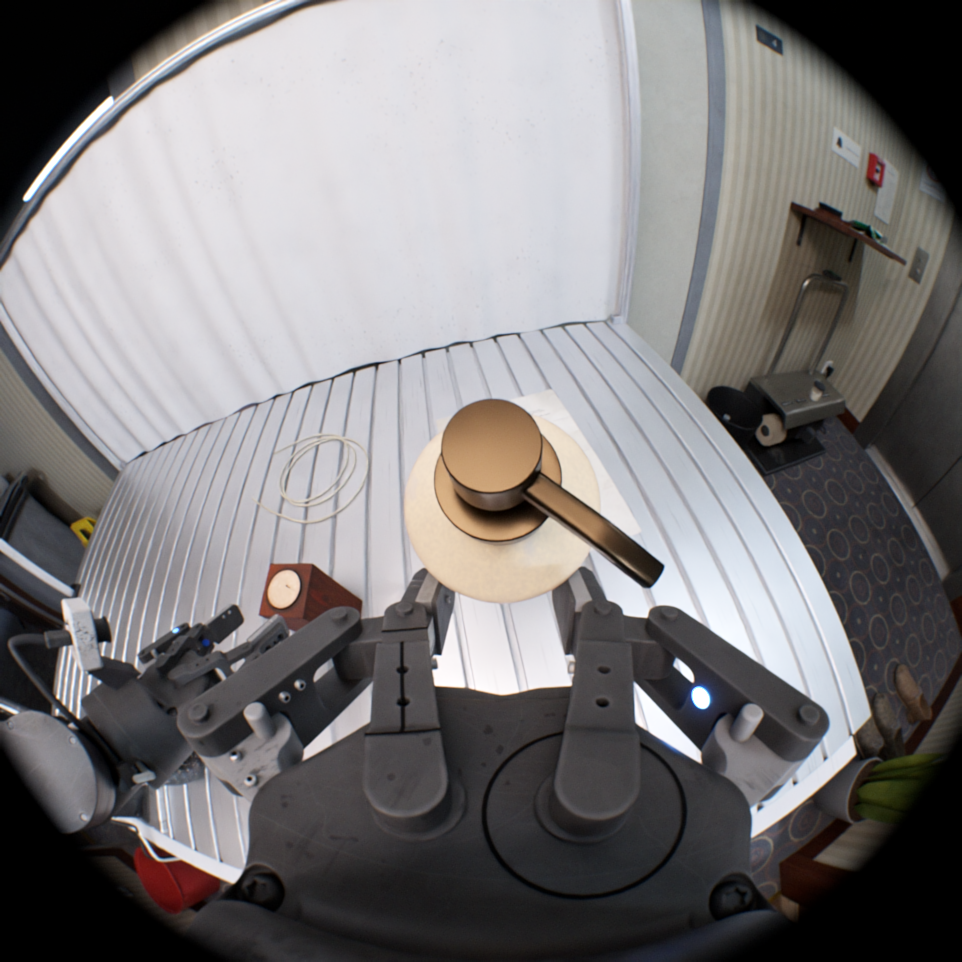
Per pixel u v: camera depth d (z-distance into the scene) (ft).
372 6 0.463
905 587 2.112
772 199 1.768
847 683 0.638
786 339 2.972
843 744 0.498
